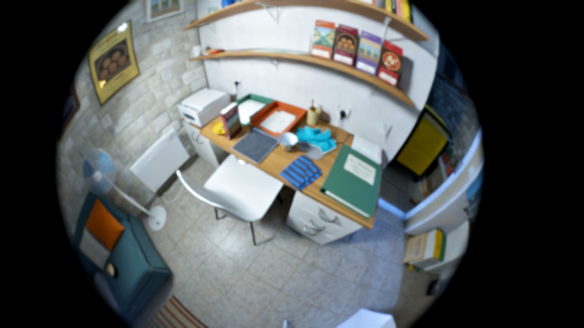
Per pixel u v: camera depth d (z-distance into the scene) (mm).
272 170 634
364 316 400
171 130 1141
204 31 770
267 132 790
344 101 704
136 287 361
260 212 795
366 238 1022
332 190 523
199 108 987
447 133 536
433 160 885
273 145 721
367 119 677
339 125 839
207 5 507
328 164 650
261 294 793
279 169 637
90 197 362
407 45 204
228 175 973
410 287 437
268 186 910
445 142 613
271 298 768
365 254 923
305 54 520
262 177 962
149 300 488
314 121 813
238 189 917
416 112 406
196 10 572
